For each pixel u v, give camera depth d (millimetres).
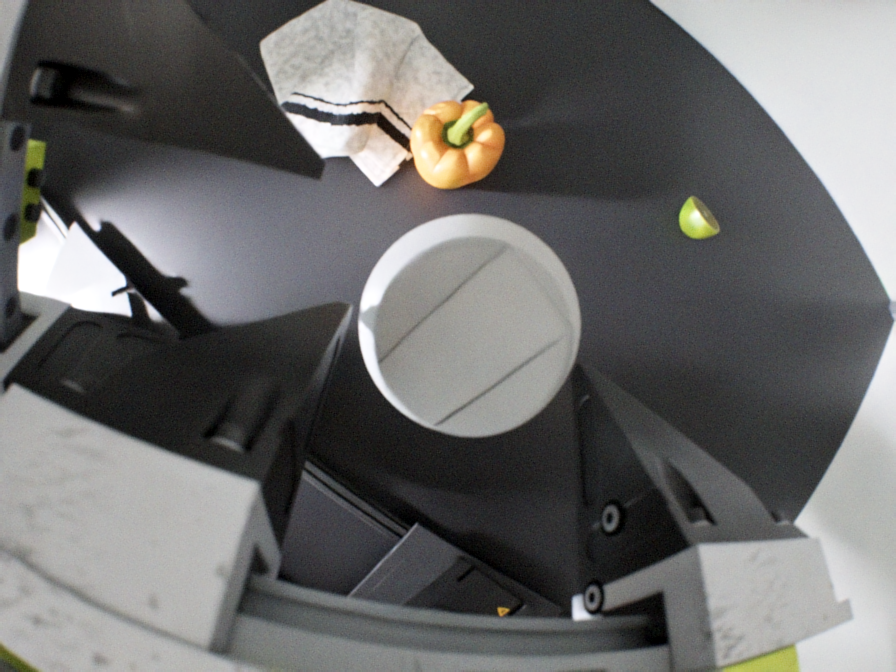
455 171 343
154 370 56
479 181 419
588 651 50
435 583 402
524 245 101
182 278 408
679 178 429
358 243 417
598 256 429
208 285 410
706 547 52
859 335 457
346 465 427
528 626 52
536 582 446
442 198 418
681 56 422
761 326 445
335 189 412
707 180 431
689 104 426
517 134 418
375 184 414
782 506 463
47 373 63
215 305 412
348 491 409
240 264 411
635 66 420
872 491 366
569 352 83
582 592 76
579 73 418
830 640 283
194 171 402
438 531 436
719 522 60
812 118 374
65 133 386
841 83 295
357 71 341
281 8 395
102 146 392
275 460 51
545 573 446
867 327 458
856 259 451
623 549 70
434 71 384
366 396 425
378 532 433
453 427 84
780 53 336
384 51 345
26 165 65
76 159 390
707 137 429
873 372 464
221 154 65
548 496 440
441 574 402
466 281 82
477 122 338
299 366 71
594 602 70
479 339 82
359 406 425
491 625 51
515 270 80
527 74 415
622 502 75
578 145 422
